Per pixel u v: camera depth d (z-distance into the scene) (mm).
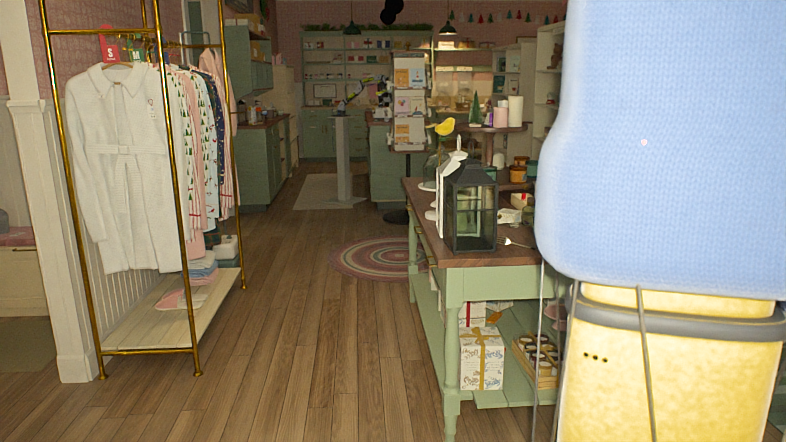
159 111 2280
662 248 721
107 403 2298
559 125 777
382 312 3188
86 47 2528
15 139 3243
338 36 8720
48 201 2245
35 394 2361
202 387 2421
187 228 2449
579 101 735
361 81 5648
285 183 7132
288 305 3298
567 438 926
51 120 2217
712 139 679
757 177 666
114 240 2421
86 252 2483
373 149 5488
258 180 5507
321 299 3384
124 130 2326
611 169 717
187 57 4048
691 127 686
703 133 682
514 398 1977
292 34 8896
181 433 2102
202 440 2061
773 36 638
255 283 3657
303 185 6970
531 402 1960
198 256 2744
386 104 5617
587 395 882
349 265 3981
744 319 785
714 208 689
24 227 3263
